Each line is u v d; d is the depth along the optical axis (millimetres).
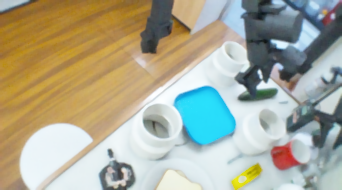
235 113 732
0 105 1220
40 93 1342
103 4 1965
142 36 707
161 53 1818
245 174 597
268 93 781
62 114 1313
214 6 1965
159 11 609
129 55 1713
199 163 602
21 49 1471
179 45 1930
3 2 1567
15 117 1213
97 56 1624
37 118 1252
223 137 668
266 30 393
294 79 2101
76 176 496
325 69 1535
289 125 741
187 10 1891
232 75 732
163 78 1682
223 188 580
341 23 622
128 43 1779
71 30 1693
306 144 665
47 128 812
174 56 1840
